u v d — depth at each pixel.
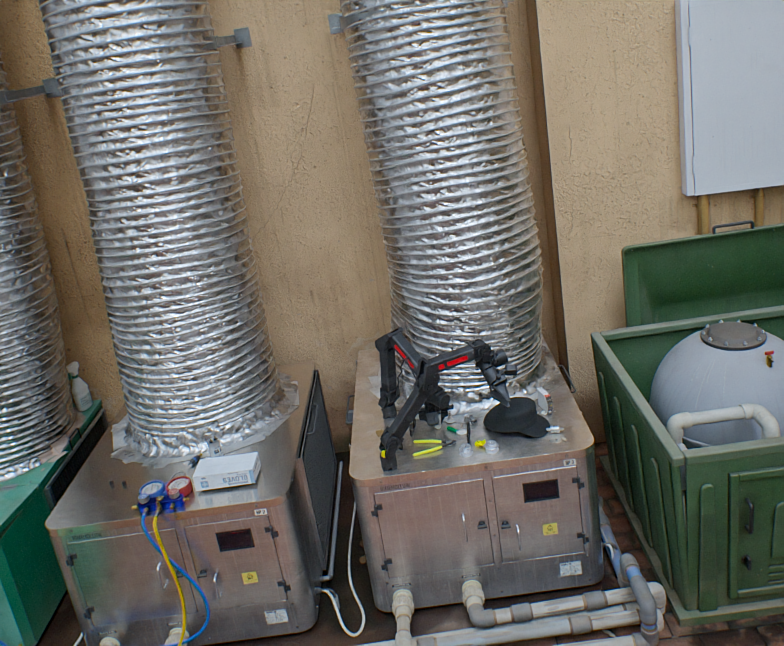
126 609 2.990
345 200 3.887
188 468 3.150
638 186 3.629
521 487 2.912
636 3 3.383
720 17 3.327
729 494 2.661
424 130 2.991
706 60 3.385
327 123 3.770
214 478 2.940
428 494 2.913
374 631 3.018
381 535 2.982
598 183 3.620
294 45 3.658
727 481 2.645
